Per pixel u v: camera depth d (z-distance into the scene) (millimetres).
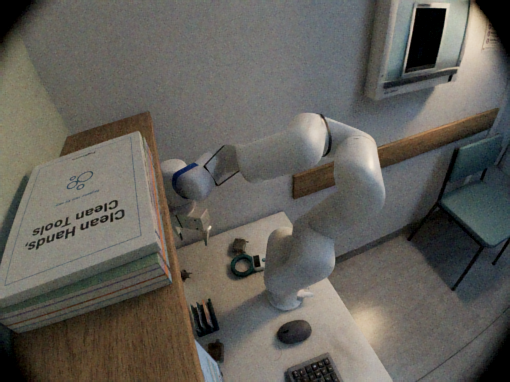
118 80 606
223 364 729
